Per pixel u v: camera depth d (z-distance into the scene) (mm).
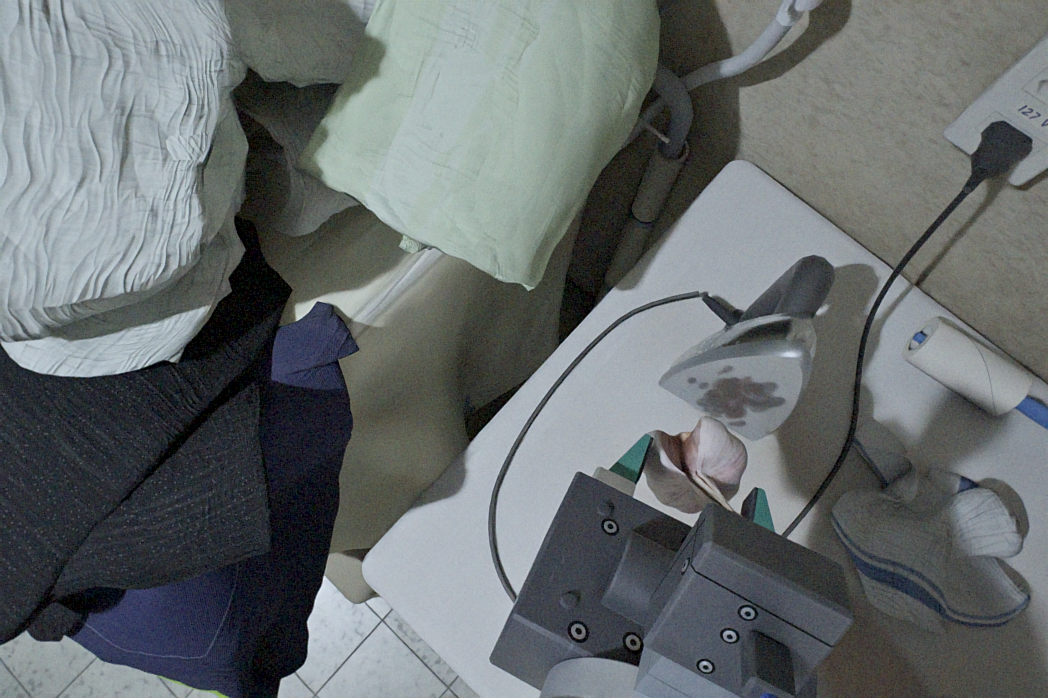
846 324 709
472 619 619
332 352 534
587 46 469
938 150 603
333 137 479
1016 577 638
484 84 469
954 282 707
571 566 256
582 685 221
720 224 740
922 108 584
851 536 617
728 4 649
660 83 720
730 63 640
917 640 620
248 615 560
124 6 349
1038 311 658
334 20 468
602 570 258
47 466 433
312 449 591
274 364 522
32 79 349
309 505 704
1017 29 485
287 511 674
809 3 501
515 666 257
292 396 530
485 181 477
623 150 974
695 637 180
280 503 651
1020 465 669
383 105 482
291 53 453
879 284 723
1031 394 690
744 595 172
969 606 598
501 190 481
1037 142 493
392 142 482
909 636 621
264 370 521
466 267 649
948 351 649
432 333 695
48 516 432
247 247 568
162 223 379
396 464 1011
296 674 1363
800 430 675
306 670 1364
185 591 509
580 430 672
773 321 500
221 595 532
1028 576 638
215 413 473
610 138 528
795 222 742
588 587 251
